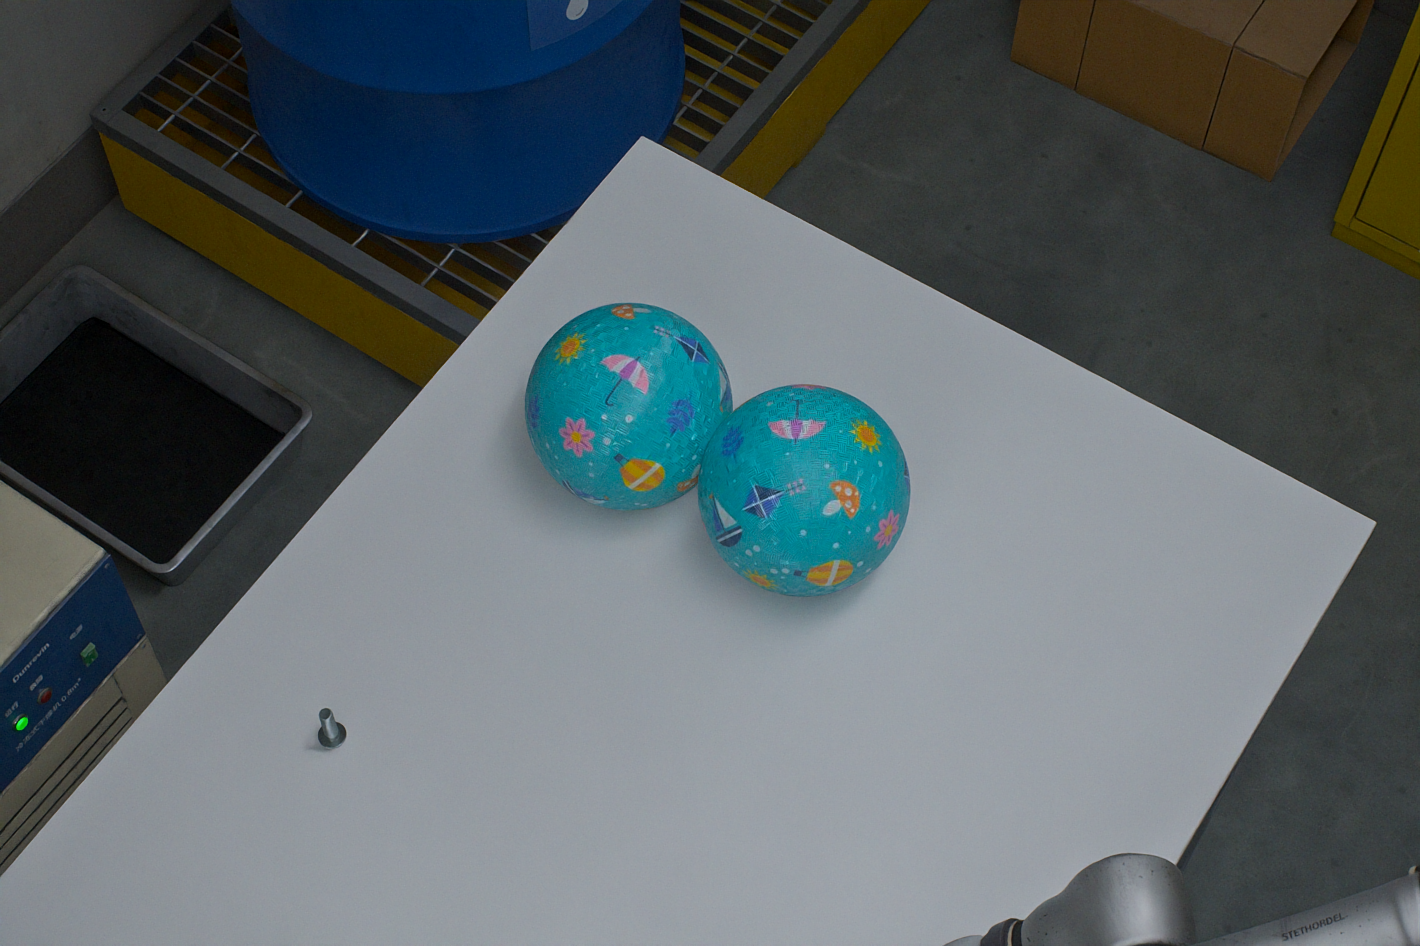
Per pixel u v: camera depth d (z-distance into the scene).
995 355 2.081
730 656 1.925
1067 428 2.041
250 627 1.938
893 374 2.070
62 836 1.841
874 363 2.076
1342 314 3.091
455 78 2.592
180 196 2.982
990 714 1.897
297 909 1.810
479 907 1.811
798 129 3.113
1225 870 2.685
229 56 3.148
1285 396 3.024
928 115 3.268
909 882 1.822
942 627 1.939
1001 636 1.934
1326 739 2.770
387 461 2.022
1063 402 2.055
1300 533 1.986
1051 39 3.233
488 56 2.573
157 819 1.849
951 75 3.306
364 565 1.969
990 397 2.058
